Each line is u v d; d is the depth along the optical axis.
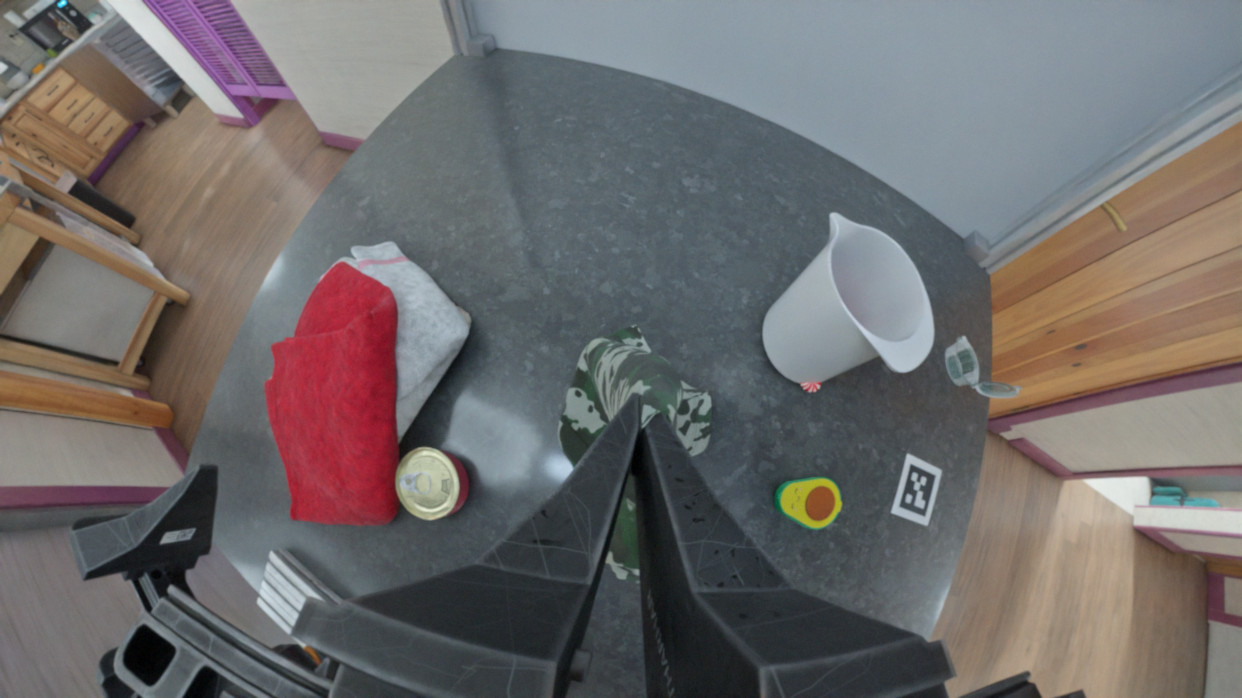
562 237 0.458
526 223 0.463
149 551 0.074
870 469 0.392
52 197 0.738
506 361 0.414
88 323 0.746
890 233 0.490
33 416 0.437
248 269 1.264
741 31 0.410
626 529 0.109
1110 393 0.578
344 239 0.453
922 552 0.360
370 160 0.496
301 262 0.442
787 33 0.380
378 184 0.481
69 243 0.571
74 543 0.053
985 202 0.416
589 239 0.458
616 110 0.528
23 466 0.337
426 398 0.373
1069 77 0.193
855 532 0.370
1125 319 0.428
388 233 0.456
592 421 0.389
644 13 0.439
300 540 0.338
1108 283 0.413
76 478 0.456
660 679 0.055
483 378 0.408
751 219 0.477
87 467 0.511
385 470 0.325
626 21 0.463
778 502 0.364
